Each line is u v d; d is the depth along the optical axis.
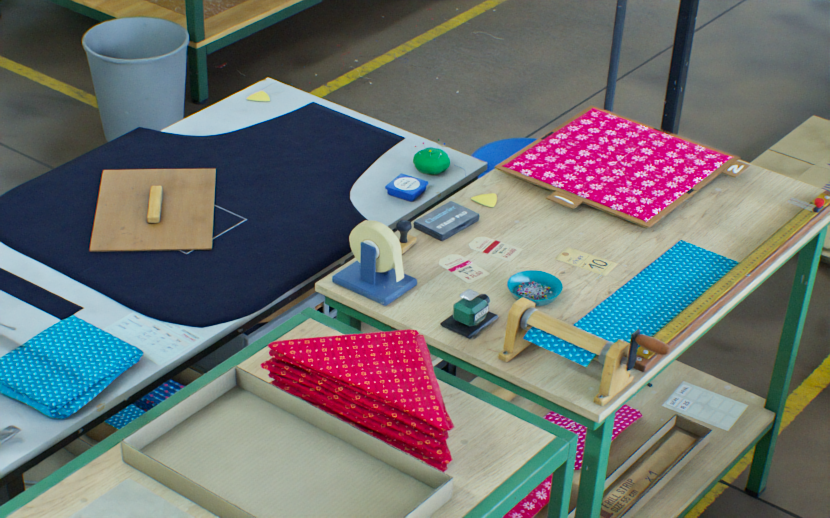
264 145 3.231
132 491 2.330
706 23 5.483
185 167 3.151
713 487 3.485
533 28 5.420
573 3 5.598
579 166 3.072
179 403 2.436
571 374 2.555
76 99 4.921
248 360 2.601
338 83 5.049
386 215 3.018
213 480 2.349
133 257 2.878
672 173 3.056
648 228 2.928
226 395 2.517
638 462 3.162
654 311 2.705
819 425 3.671
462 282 2.767
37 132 4.742
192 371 3.251
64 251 2.890
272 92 3.426
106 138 4.698
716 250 2.871
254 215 3.007
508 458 2.411
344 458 2.396
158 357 2.632
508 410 2.506
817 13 5.572
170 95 4.571
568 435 2.458
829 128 4.785
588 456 2.598
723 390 3.369
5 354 2.630
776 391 3.281
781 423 3.675
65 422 2.487
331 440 2.430
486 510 2.312
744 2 5.636
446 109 4.919
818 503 3.449
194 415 2.474
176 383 3.259
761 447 3.383
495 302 2.719
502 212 2.963
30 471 3.072
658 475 3.118
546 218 2.949
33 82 5.010
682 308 2.715
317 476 2.360
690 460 3.177
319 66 5.146
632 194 2.988
